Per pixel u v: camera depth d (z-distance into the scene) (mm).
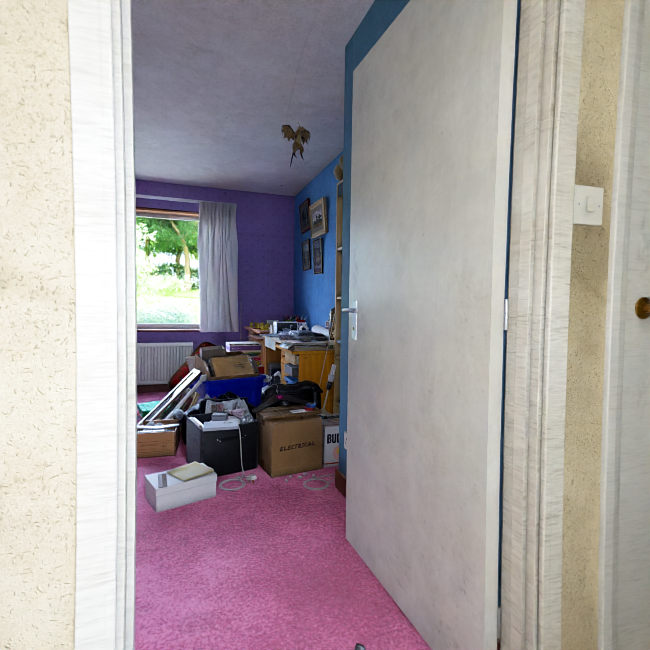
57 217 639
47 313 640
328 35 2194
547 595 969
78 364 643
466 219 1114
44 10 625
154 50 2354
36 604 654
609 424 1011
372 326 1610
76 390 645
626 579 1072
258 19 2085
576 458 1001
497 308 1038
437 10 1236
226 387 3473
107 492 664
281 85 2685
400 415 1423
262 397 2884
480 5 1073
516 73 1137
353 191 1768
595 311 1000
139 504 2168
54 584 660
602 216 994
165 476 2208
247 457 2602
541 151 950
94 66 634
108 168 645
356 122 1741
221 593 1510
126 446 696
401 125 1416
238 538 1859
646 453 1078
